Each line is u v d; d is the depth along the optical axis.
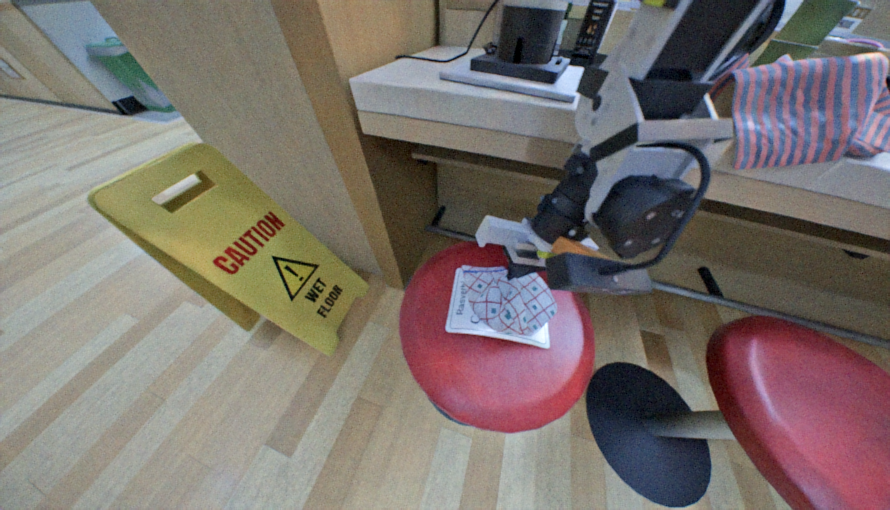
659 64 0.139
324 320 0.697
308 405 0.641
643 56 0.137
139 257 0.952
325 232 0.792
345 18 0.310
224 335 0.756
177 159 0.380
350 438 0.598
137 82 1.842
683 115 0.162
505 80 0.311
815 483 0.245
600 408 0.656
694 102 0.153
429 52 0.500
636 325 0.844
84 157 1.500
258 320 0.794
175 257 0.384
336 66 0.319
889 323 0.742
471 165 0.578
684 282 0.902
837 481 0.241
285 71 0.383
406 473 0.558
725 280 0.832
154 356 0.700
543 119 0.296
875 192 0.239
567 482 0.558
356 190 0.515
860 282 0.670
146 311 0.796
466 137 0.345
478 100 0.301
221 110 0.494
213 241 0.434
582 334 0.351
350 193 0.529
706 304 0.915
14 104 2.263
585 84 0.181
